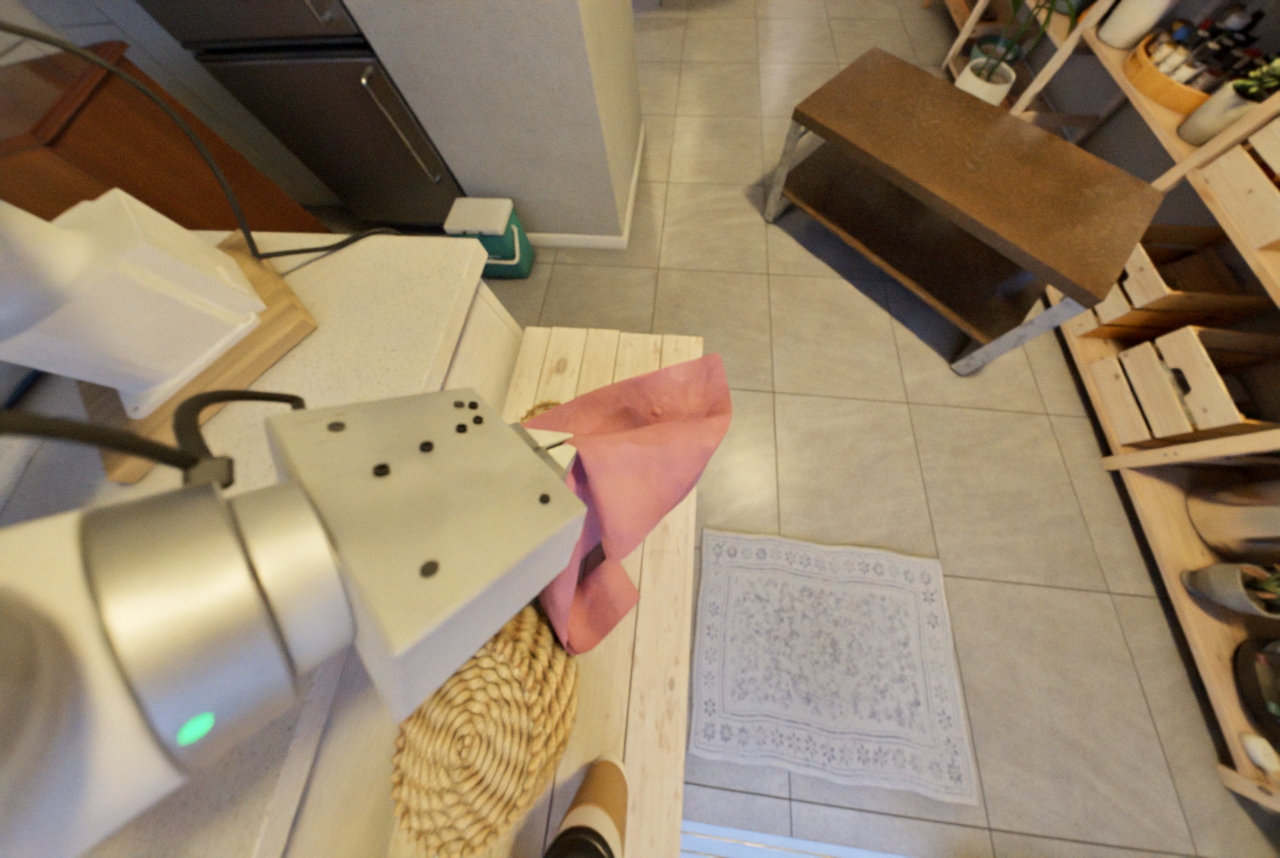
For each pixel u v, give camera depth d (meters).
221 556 0.076
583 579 0.342
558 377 0.422
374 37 0.875
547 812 0.275
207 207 0.910
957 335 1.268
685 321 1.337
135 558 0.067
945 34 2.047
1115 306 1.070
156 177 0.814
